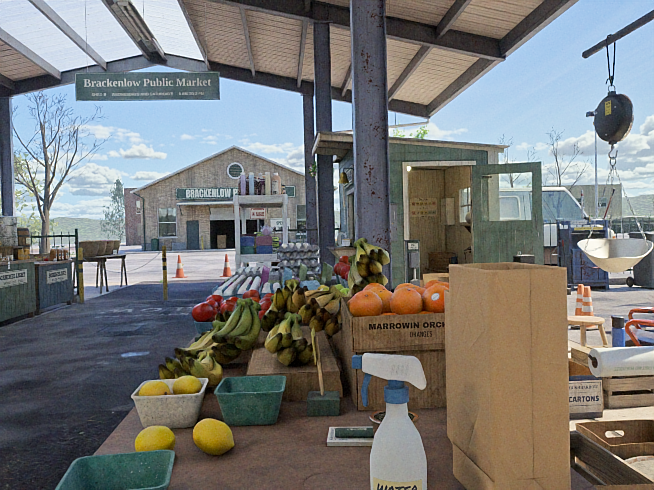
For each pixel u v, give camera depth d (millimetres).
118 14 6922
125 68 14850
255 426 1256
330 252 10082
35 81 14708
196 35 12411
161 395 1234
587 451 1651
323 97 10027
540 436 826
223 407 1247
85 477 887
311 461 1056
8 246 8608
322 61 10015
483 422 850
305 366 1500
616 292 10268
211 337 1858
